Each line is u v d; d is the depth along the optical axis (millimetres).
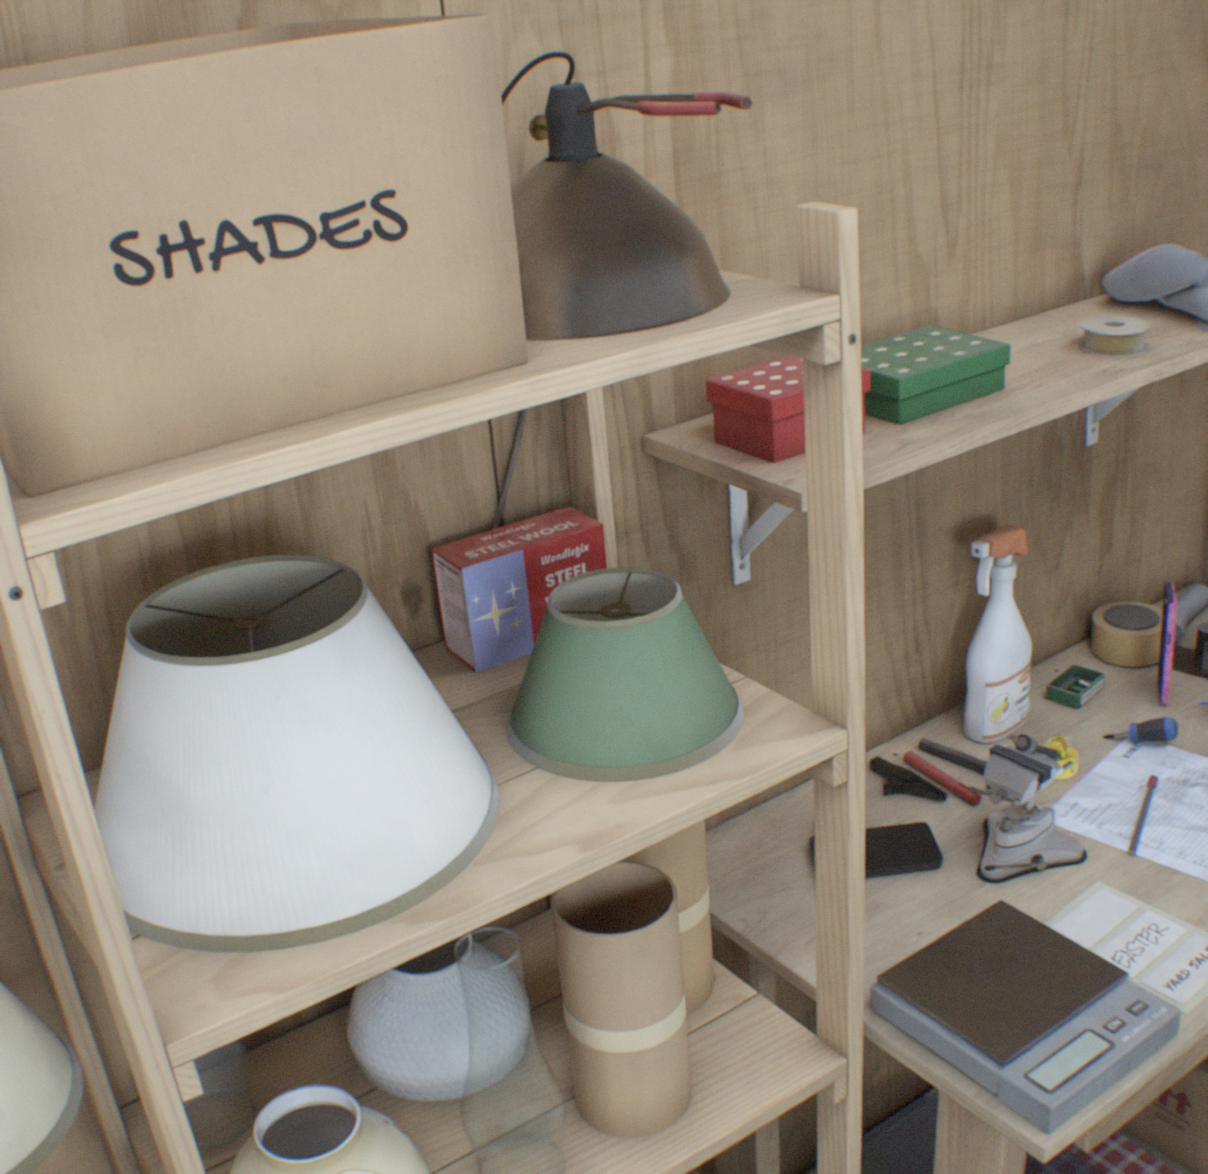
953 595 1855
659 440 1463
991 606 1787
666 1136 1280
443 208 878
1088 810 1674
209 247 807
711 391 1414
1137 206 1843
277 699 992
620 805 1125
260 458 826
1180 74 1819
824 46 1468
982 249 1695
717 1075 1345
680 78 1380
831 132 1508
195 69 770
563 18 1288
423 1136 1303
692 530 1564
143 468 825
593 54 1318
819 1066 1342
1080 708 1887
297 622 1199
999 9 1595
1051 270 1779
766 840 1688
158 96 764
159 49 1051
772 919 1553
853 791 1224
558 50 1296
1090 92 1726
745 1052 1370
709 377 1514
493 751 1216
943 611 1853
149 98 762
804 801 1754
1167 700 1859
